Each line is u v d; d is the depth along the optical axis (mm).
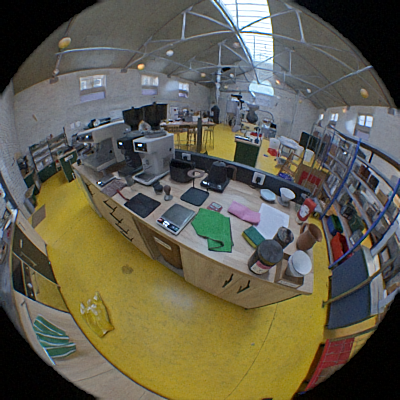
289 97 8291
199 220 633
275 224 630
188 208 715
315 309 662
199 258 593
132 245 1455
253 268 416
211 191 848
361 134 1763
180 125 3308
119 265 1216
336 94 2301
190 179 932
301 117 8033
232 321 819
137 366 340
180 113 6435
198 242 548
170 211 652
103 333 515
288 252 487
